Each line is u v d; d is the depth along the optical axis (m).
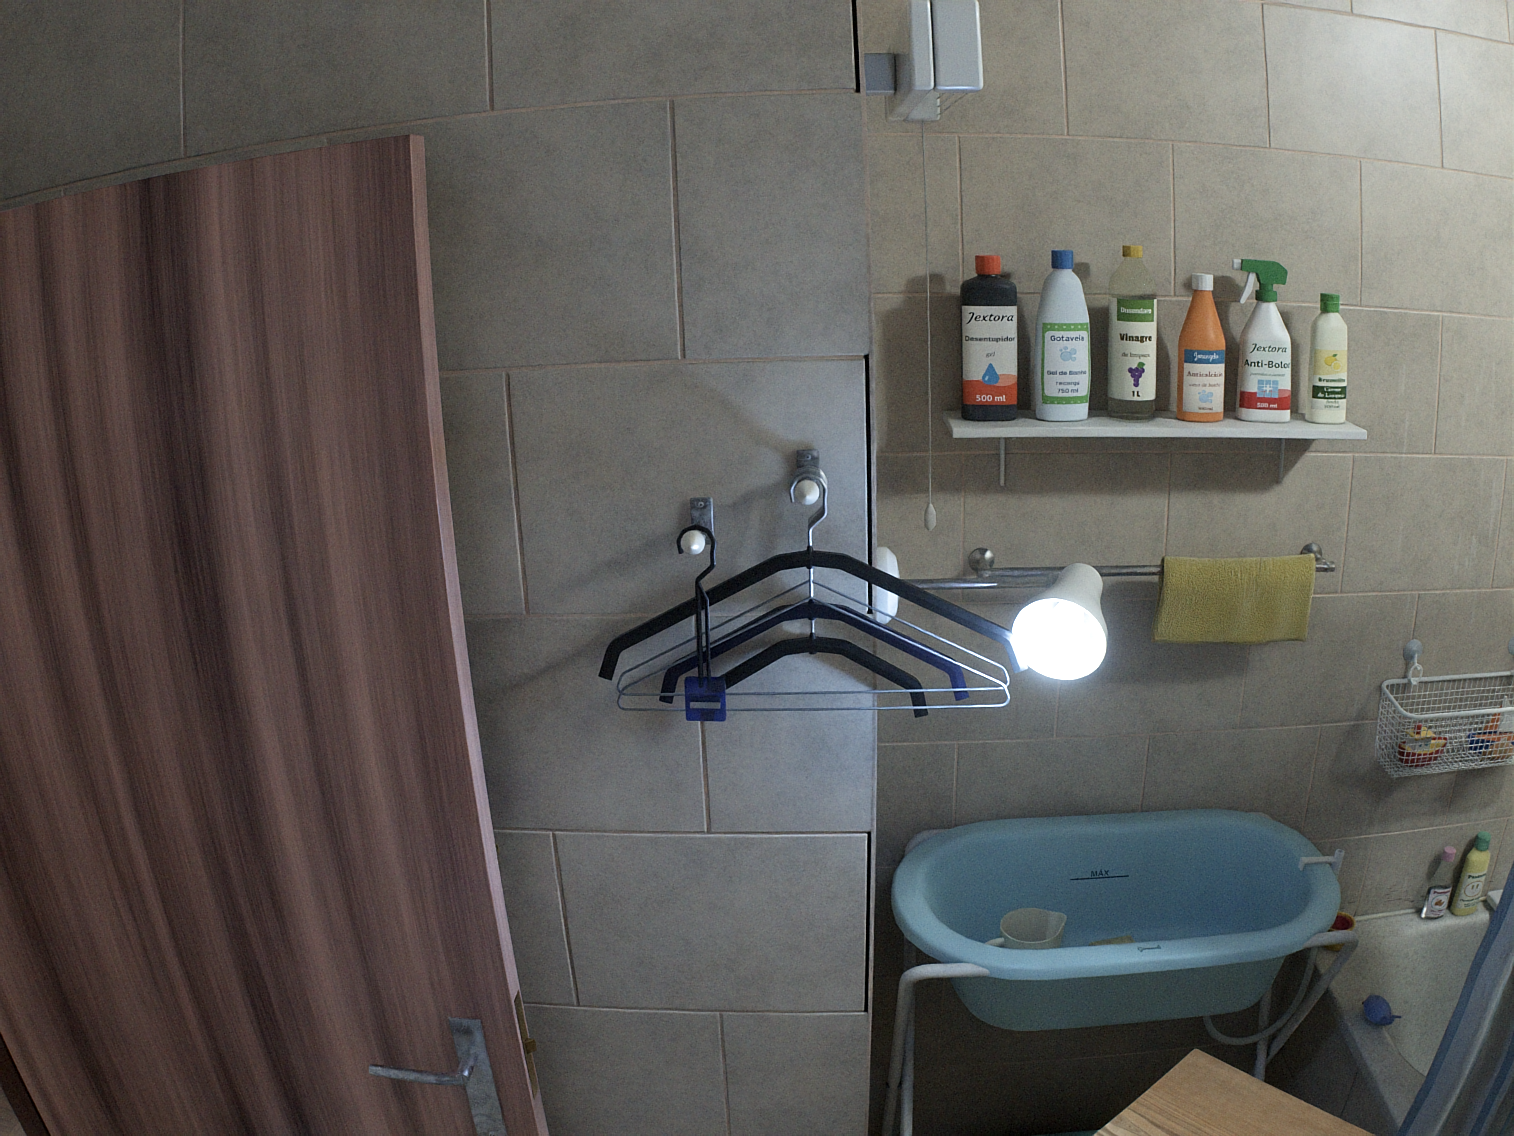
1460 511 1.823
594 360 1.120
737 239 1.076
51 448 1.079
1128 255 1.669
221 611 1.118
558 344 1.118
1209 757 1.997
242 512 1.084
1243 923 1.919
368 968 1.241
